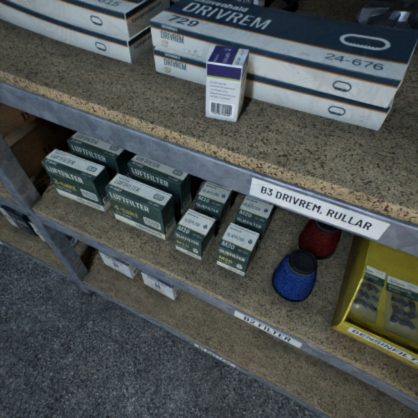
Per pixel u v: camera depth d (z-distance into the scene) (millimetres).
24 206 722
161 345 1010
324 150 312
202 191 663
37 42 440
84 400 919
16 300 1099
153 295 987
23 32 454
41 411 908
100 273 1033
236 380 952
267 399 924
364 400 826
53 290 1122
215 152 321
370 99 308
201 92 374
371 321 564
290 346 900
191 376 957
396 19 424
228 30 347
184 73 384
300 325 561
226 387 940
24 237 1117
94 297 1107
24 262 1189
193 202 734
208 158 329
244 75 316
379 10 448
